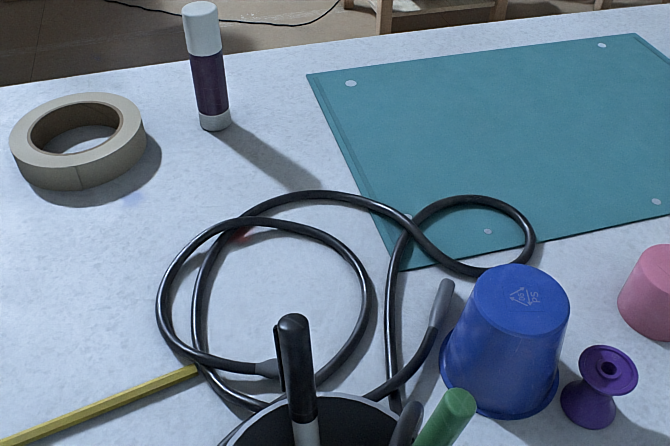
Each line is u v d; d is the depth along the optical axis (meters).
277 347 0.225
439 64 0.644
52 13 2.359
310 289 0.425
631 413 0.356
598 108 0.587
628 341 0.394
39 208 0.483
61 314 0.407
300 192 0.486
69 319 0.404
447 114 0.576
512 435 0.347
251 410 0.346
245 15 2.334
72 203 0.487
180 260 0.433
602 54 0.665
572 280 0.431
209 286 0.426
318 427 0.247
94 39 2.198
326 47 0.673
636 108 0.588
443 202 0.477
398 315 0.409
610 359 0.337
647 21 0.732
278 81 0.621
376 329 0.400
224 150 0.538
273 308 0.412
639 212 0.480
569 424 0.352
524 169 0.518
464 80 0.621
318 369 0.378
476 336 0.335
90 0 2.442
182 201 0.489
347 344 0.383
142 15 2.338
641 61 0.655
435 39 0.688
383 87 0.610
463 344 0.349
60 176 0.486
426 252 0.448
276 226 0.460
